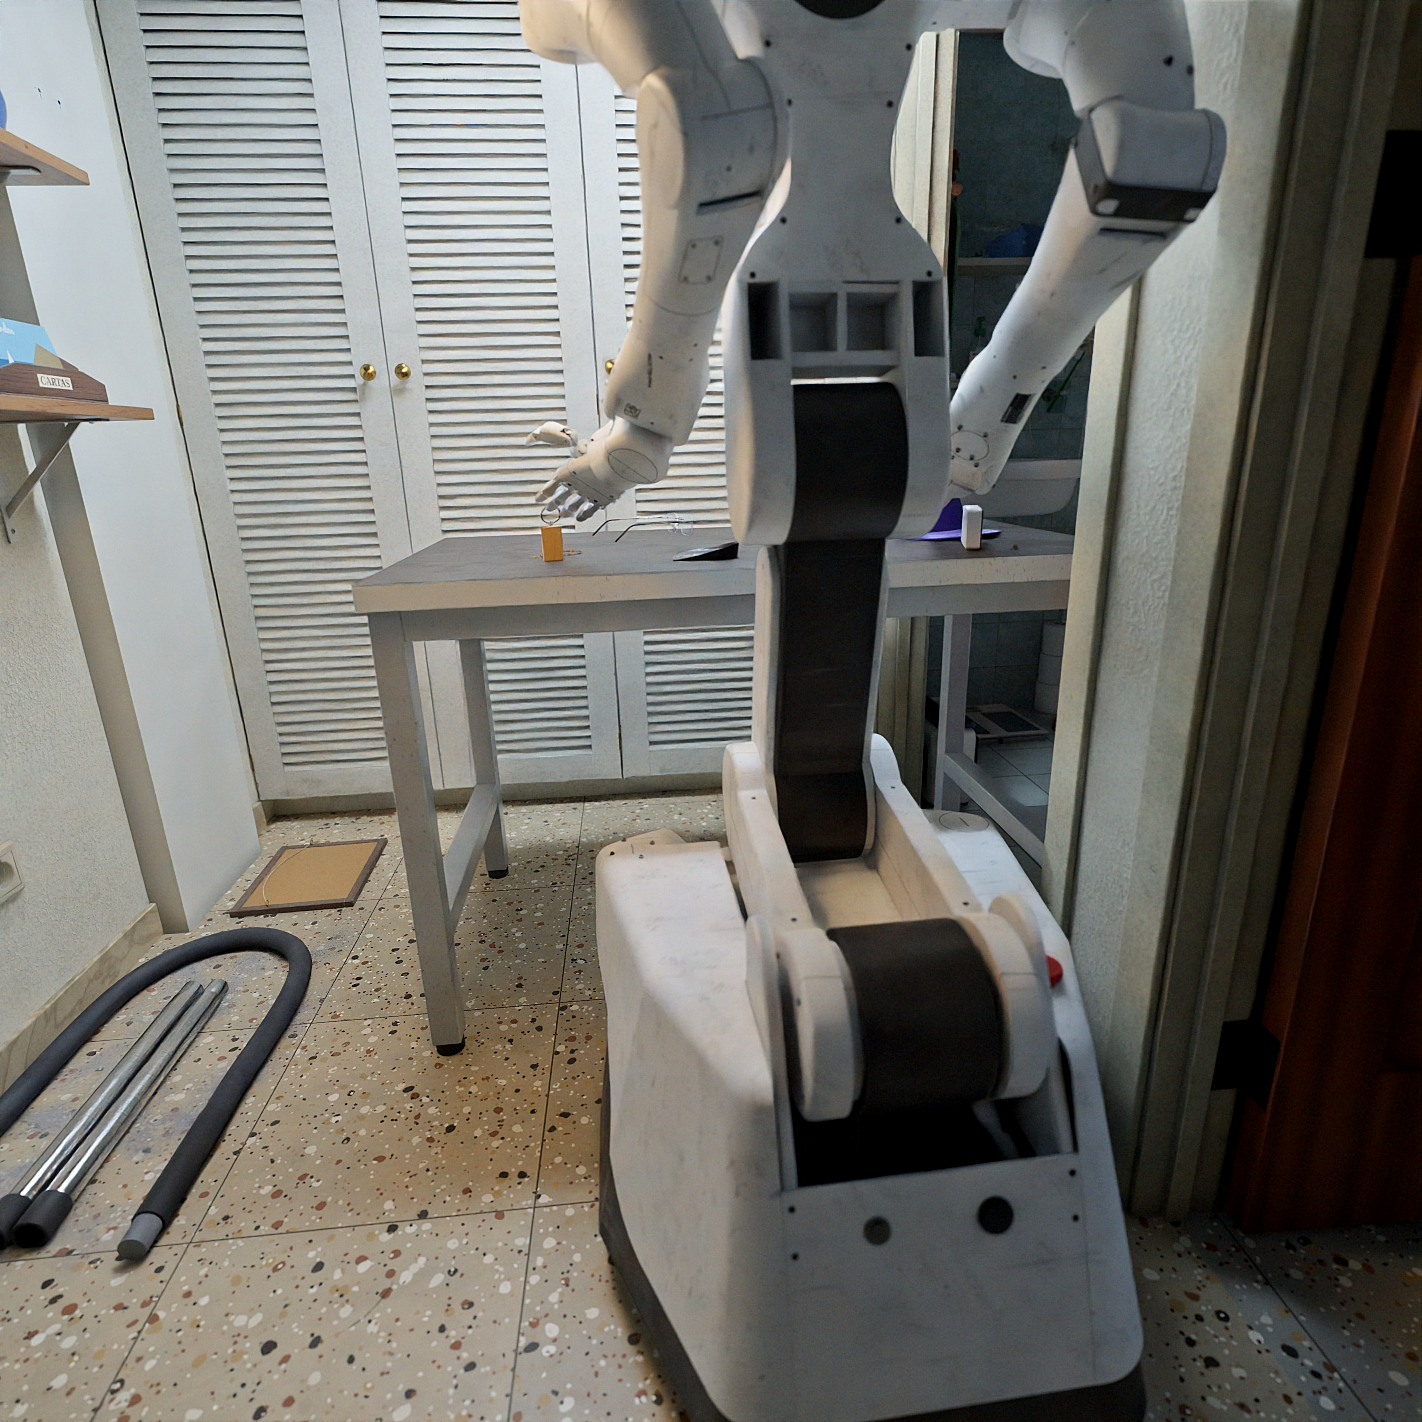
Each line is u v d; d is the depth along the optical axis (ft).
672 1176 2.537
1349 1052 2.892
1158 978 2.936
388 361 5.996
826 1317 2.227
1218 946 2.843
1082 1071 2.329
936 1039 2.201
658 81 1.939
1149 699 2.928
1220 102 2.428
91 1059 4.267
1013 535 4.561
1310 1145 3.008
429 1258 3.153
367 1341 2.863
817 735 3.195
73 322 4.587
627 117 5.712
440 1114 3.842
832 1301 2.229
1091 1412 2.323
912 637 6.129
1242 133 2.298
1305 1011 2.828
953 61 5.095
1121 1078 3.170
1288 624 2.514
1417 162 2.191
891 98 2.487
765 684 3.108
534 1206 3.357
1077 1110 2.314
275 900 5.682
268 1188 3.478
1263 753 2.637
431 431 6.170
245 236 5.697
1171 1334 2.808
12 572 4.301
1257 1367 2.701
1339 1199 3.095
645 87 1.992
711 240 2.216
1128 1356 2.338
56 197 4.505
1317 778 2.660
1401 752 2.558
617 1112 2.887
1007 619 9.092
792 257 2.534
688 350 2.608
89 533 4.639
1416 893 2.714
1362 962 2.782
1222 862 2.771
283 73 5.448
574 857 6.246
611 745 7.011
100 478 4.746
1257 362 2.343
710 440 6.406
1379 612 2.418
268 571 6.383
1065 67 2.344
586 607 3.626
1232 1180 3.168
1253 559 2.481
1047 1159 2.299
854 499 2.633
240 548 6.276
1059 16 2.348
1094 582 3.164
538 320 6.049
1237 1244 3.112
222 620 6.454
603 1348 2.818
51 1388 2.746
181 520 5.576
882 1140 2.395
